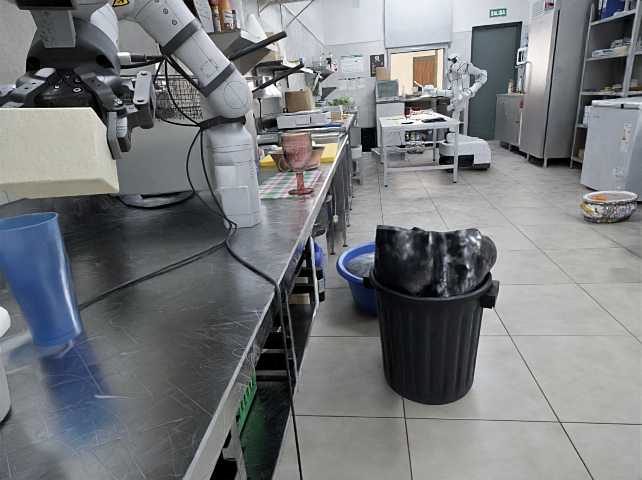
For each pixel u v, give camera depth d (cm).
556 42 469.5
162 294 63.1
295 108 373.5
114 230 99.0
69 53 36.4
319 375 172.2
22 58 97.1
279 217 98.4
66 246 90.0
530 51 527.6
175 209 114.3
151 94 36.6
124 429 37.1
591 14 449.4
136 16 73.1
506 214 356.5
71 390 42.9
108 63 38.2
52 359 48.7
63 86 34.9
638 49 410.3
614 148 362.7
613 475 120.1
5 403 39.6
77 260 80.8
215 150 88.1
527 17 719.0
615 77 469.4
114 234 95.8
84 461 34.1
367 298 207.2
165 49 75.8
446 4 720.1
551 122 498.4
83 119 26.9
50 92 34.1
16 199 93.9
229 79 81.6
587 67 474.5
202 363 45.5
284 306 134.1
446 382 146.4
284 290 67.4
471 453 130.5
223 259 75.0
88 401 41.1
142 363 46.4
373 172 586.1
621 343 177.0
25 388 43.9
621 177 353.4
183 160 100.3
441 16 727.1
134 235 93.8
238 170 88.7
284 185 132.0
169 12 72.8
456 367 145.2
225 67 80.8
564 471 122.4
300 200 112.8
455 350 141.2
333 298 235.7
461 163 543.2
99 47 37.3
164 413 38.6
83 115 26.9
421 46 751.2
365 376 169.3
